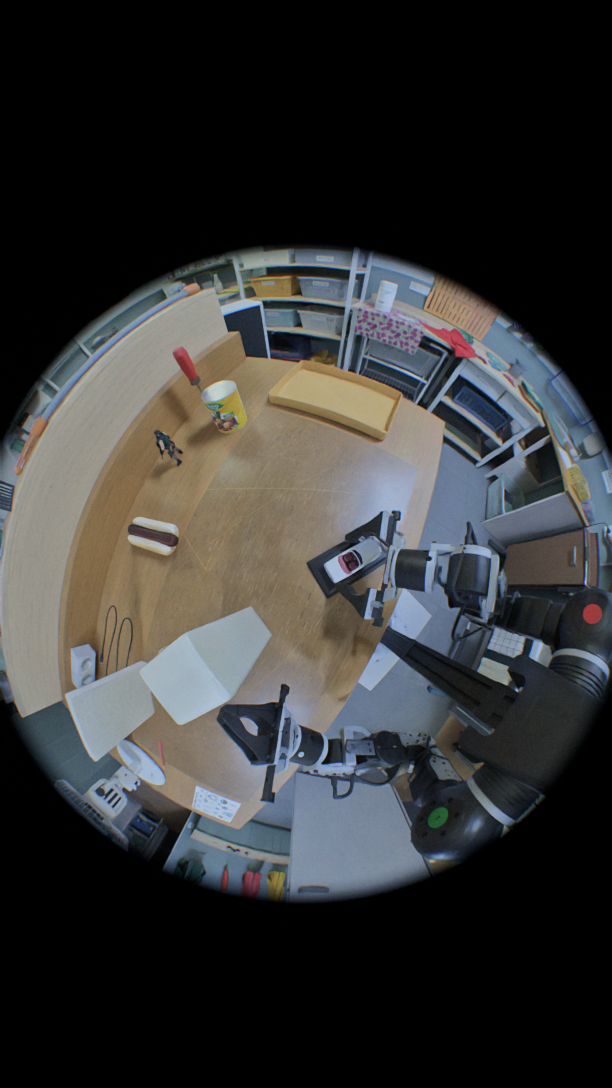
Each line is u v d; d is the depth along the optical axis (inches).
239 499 13.71
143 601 13.37
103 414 7.02
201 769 12.39
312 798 35.02
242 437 14.02
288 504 13.67
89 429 6.67
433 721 46.22
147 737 12.53
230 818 11.79
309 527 13.57
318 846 17.85
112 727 7.34
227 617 8.65
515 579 37.65
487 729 28.58
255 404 14.29
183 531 13.65
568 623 3.66
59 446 4.97
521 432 25.70
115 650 13.11
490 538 49.37
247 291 19.29
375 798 36.79
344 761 7.39
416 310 17.91
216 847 24.75
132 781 8.67
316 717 12.88
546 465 29.59
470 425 44.86
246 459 13.89
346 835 21.76
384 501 13.67
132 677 10.91
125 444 9.82
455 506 49.90
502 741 3.61
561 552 22.20
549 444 25.95
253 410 14.25
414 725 46.28
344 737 8.73
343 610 13.27
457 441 47.25
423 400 51.27
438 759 7.54
